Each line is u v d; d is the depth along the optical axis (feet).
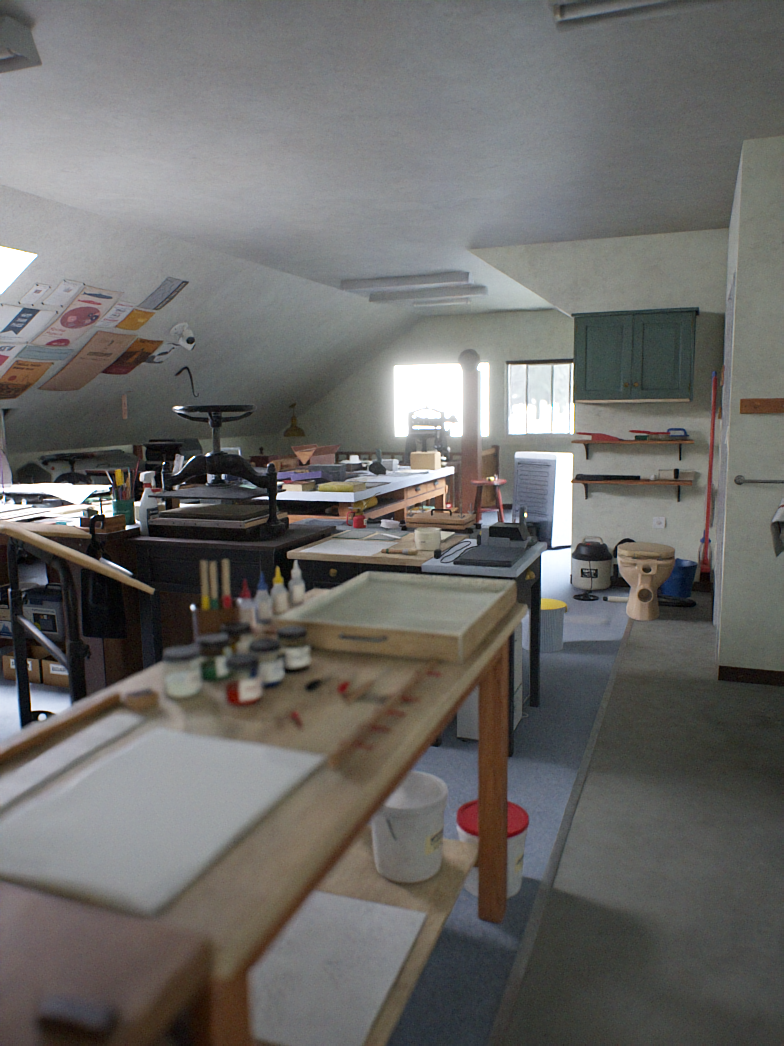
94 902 2.821
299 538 12.266
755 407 12.401
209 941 2.520
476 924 7.112
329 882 6.642
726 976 6.426
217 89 9.856
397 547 11.709
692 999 6.183
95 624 12.272
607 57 9.099
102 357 21.412
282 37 8.496
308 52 8.864
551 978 6.430
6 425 21.995
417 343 35.612
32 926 2.590
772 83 9.910
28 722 10.216
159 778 3.720
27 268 16.334
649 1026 5.922
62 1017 2.131
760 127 11.499
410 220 16.967
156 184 13.983
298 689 4.922
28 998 2.273
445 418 28.527
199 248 19.410
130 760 3.906
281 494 17.890
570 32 8.473
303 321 27.530
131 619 13.179
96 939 2.522
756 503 12.704
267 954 5.754
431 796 6.680
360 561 11.104
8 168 12.944
